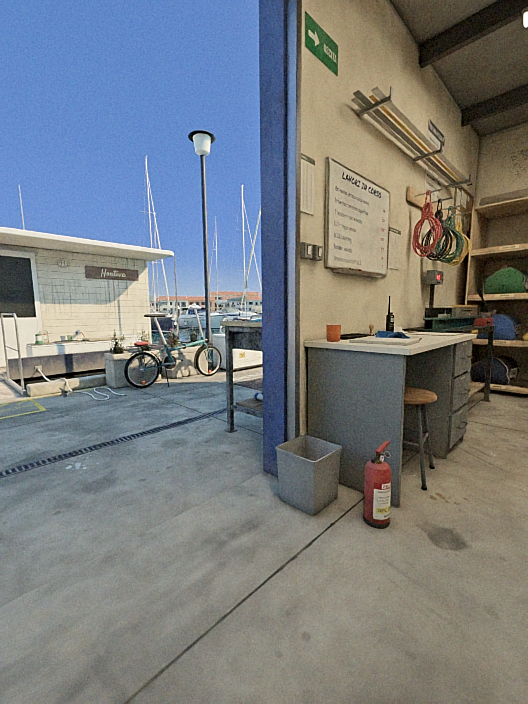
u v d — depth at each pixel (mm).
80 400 3527
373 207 2240
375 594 1091
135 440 2408
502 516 1496
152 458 2109
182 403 3362
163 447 2277
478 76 2944
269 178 1675
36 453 2213
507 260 3875
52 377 5003
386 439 1564
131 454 2173
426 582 1139
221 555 1267
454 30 2419
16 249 5736
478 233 3738
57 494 1712
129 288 7215
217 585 1131
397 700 804
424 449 2140
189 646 931
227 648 924
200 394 3719
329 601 1066
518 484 1765
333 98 1854
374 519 1415
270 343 1782
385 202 2357
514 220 3798
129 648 929
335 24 1811
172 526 1440
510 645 933
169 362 4320
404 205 2637
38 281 6035
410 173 2665
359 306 2261
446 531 1395
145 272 7443
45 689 838
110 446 2308
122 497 1673
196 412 3057
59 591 1120
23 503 1638
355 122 2033
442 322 2674
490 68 2853
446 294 3589
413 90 2569
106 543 1345
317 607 1045
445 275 3510
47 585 1146
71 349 5215
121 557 1266
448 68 2838
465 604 1057
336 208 1928
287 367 1738
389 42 2242
